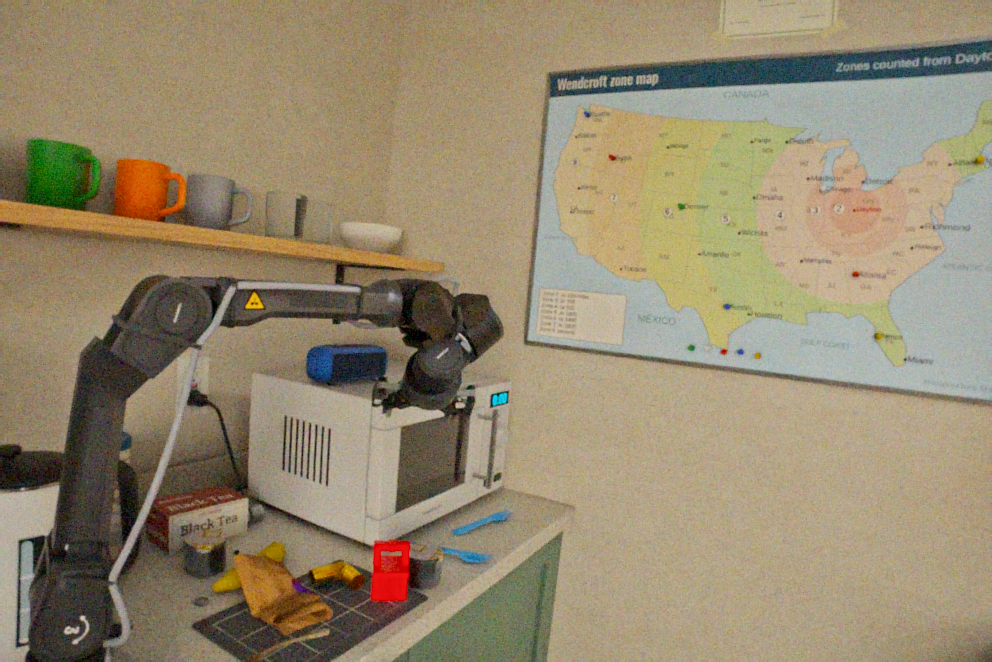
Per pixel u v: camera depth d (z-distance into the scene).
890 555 0.970
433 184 1.460
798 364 1.041
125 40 0.903
